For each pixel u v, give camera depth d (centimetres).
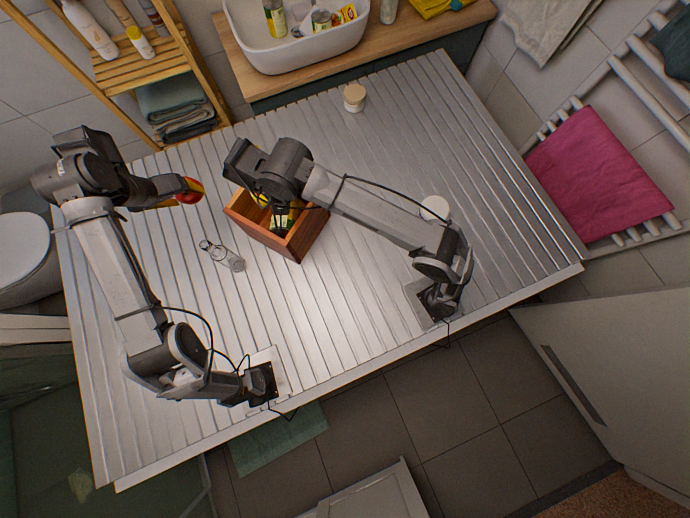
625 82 77.0
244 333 80.9
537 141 112.3
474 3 111.7
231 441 137.2
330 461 135.0
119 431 75.4
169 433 75.1
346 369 78.9
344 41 98.3
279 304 83.0
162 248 88.5
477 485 131.2
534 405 139.9
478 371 144.7
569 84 98.8
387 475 120.0
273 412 75.4
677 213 84.5
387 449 135.8
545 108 110.3
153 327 38.7
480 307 81.8
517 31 100.3
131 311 37.9
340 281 84.7
